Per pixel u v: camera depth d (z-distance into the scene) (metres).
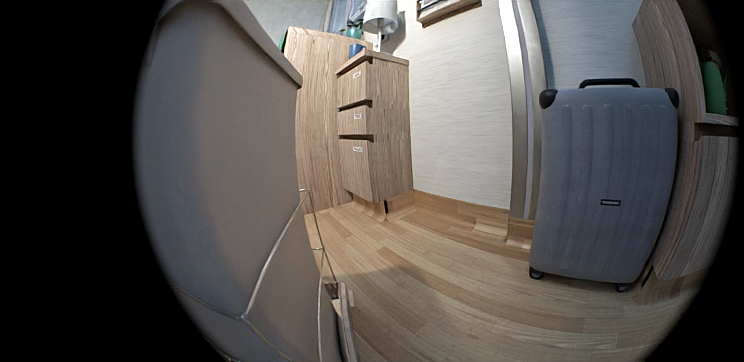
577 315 0.217
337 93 0.986
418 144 0.966
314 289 0.222
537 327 0.232
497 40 0.655
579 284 0.317
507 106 0.664
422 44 0.898
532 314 0.278
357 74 0.821
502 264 0.505
